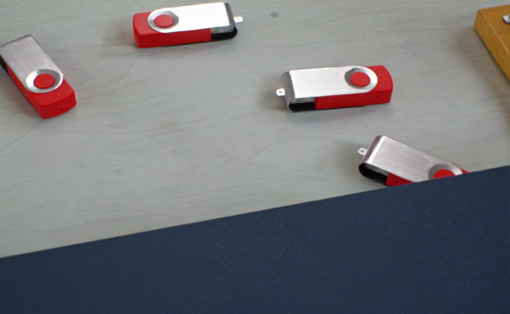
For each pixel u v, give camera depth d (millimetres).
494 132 394
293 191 366
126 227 350
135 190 363
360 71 404
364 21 444
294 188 367
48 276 255
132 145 380
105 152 377
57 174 367
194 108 397
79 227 349
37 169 369
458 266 263
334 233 270
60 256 260
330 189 367
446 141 389
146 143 381
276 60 421
